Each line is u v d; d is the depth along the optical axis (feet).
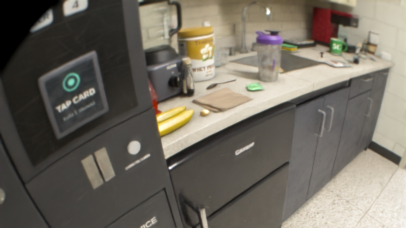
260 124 2.541
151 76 2.197
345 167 6.553
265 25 4.223
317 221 5.328
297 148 3.736
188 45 2.506
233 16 3.610
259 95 2.547
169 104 2.457
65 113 0.767
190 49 2.546
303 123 3.474
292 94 2.717
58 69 0.634
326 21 4.373
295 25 4.749
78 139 0.912
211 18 3.370
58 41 0.571
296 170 4.101
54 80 0.646
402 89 5.280
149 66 2.184
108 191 1.185
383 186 6.091
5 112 0.557
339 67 3.587
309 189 4.969
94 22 0.632
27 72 0.544
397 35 4.372
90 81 0.774
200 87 2.755
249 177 2.924
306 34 5.088
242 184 2.898
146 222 1.508
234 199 2.986
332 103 3.792
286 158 3.309
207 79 2.921
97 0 0.567
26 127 0.670
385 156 6.904
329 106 3.675
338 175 6.323
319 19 4.447
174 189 2.178
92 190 1.105
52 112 0.717
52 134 0.788
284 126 2.873
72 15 0.537
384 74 4.650
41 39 0.505
